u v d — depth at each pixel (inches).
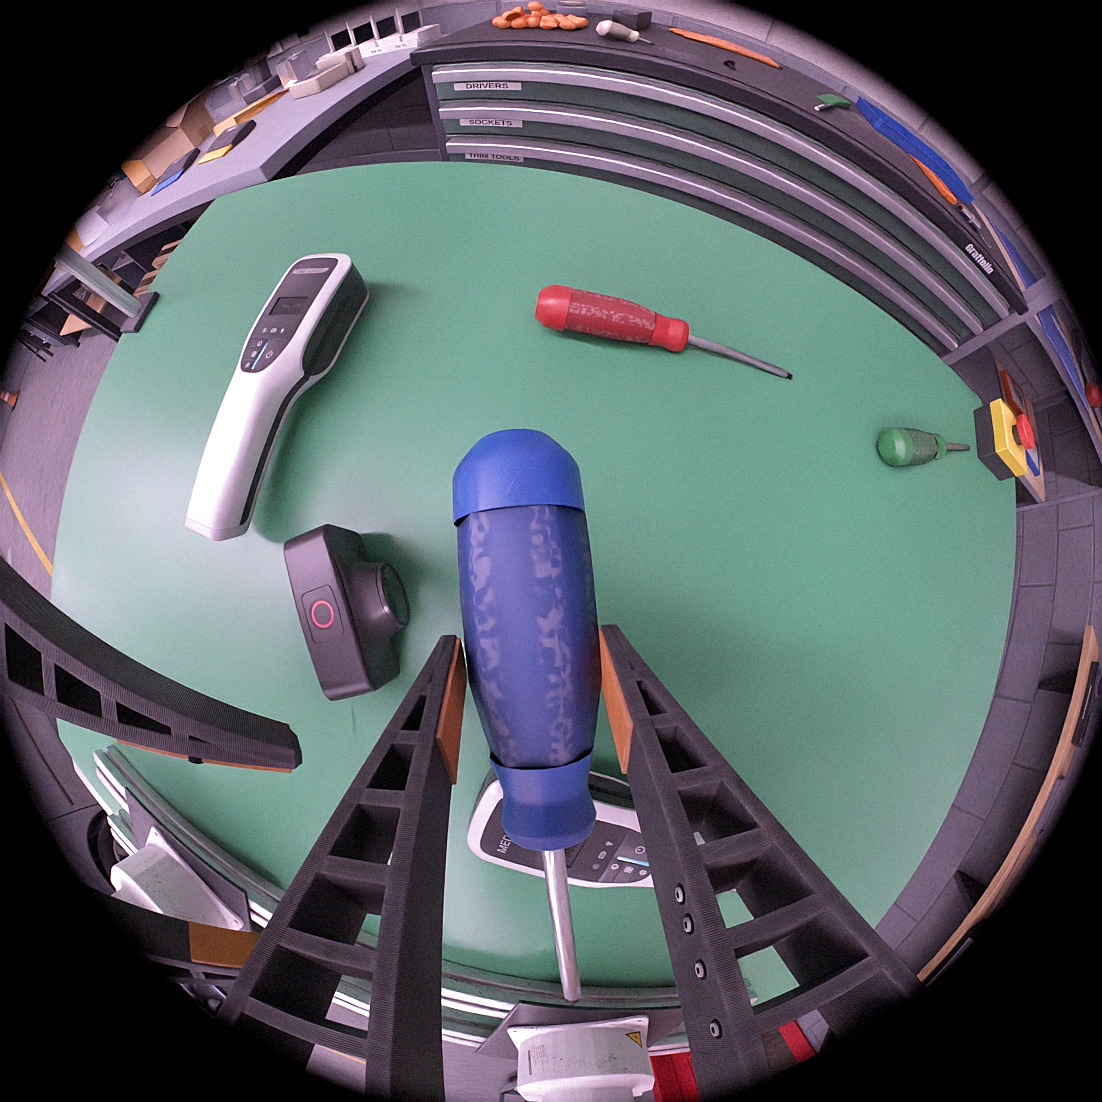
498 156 19.01
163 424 10.35
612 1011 7.23
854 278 19.12
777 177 13.77
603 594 10.19
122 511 10.05
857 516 10.51
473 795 9.71
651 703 3.12
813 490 10.53
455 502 3.93
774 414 10.68
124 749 9.20
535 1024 7.10
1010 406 26.13
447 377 10.56
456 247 10.96
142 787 8.62
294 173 14.61
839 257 17.30
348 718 9.80
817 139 10.02
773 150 12.48
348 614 7.95
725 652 10.13
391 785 2.51
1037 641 23.35
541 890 9.46
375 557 10.16
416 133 29.78
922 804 9.70
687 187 17.49
